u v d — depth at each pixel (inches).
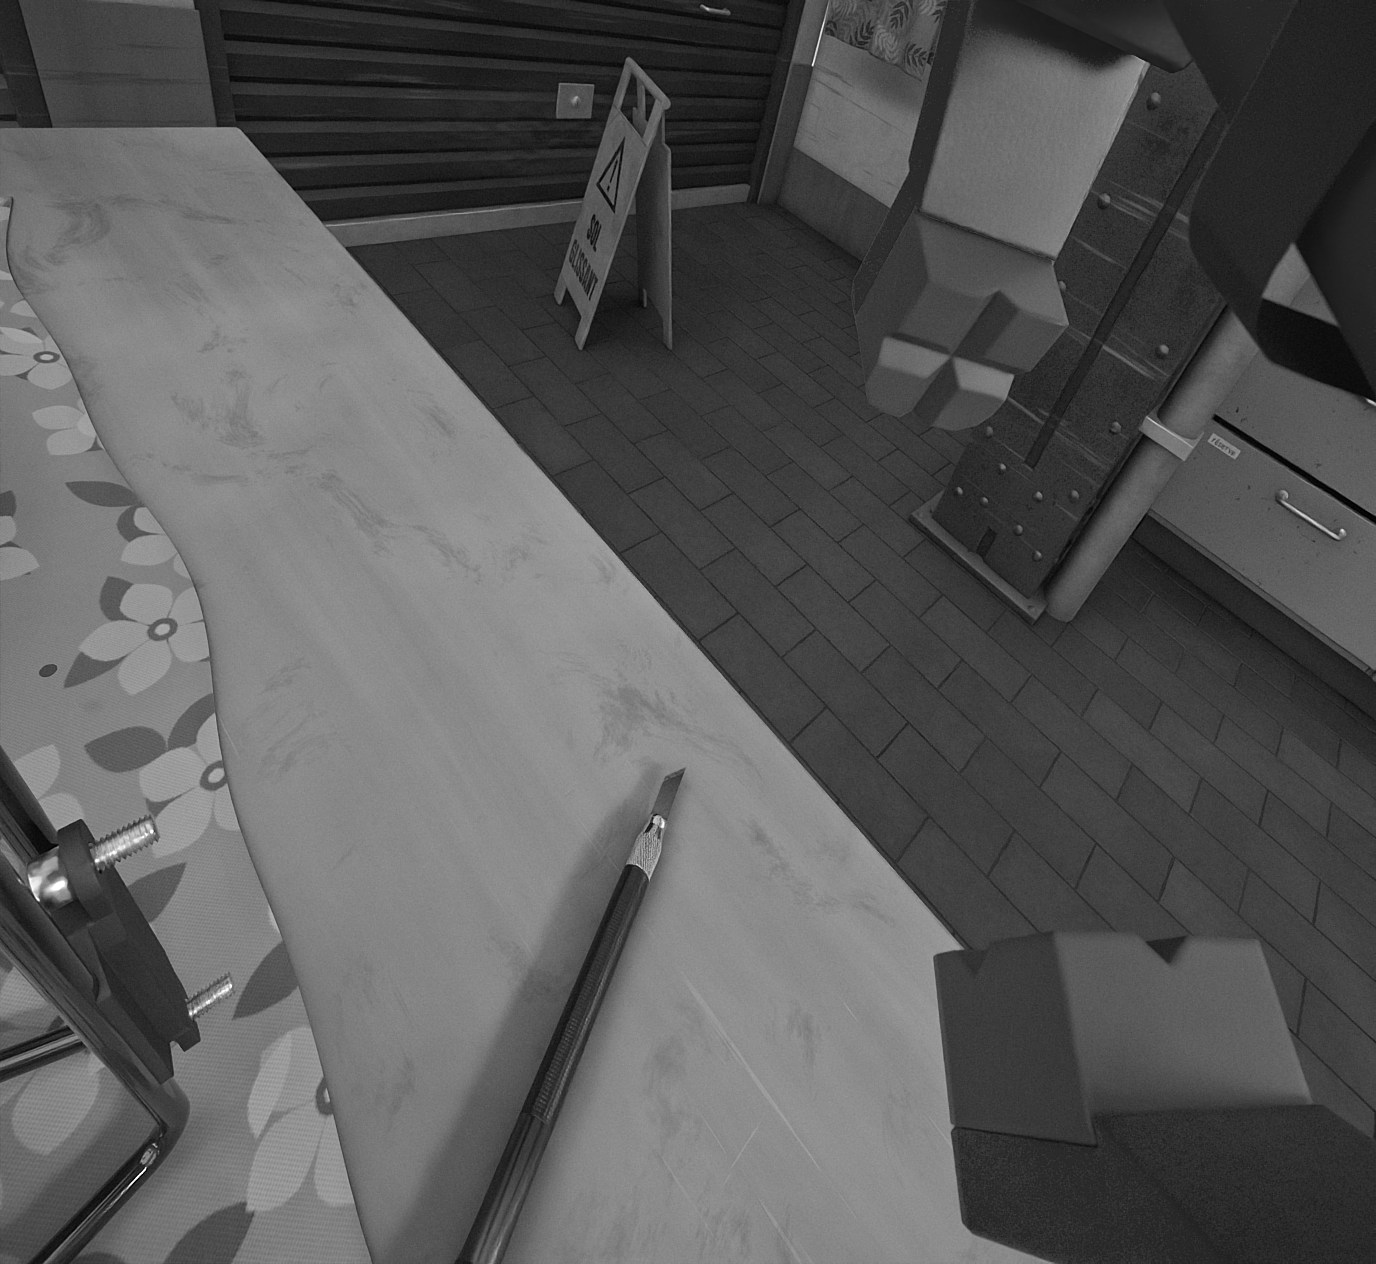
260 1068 7.02
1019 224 3.07
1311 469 68.76
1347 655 71.53
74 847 4.76
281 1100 6.91
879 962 9.45
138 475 11.41
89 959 4.87
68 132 17.72
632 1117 7.62
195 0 59.34
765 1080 8.19
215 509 11.38
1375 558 67.31
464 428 14.35
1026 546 67.78
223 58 62.60
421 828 9.00
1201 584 80.63
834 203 122.16
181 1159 6.46
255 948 7.65
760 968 8.99
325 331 15.22
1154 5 2.52
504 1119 7.32
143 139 18.50
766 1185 7.55
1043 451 64.24
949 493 71.81
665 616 12.47
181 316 14.27
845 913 9.77
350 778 9.17
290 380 13.89
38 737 8.45
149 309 14.15
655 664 11.72
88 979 4.74
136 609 9.84
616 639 11.84
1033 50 2.79
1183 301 53.86
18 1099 6.44
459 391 15.10
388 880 8.50
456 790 9.44
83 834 4.87
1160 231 54.03
